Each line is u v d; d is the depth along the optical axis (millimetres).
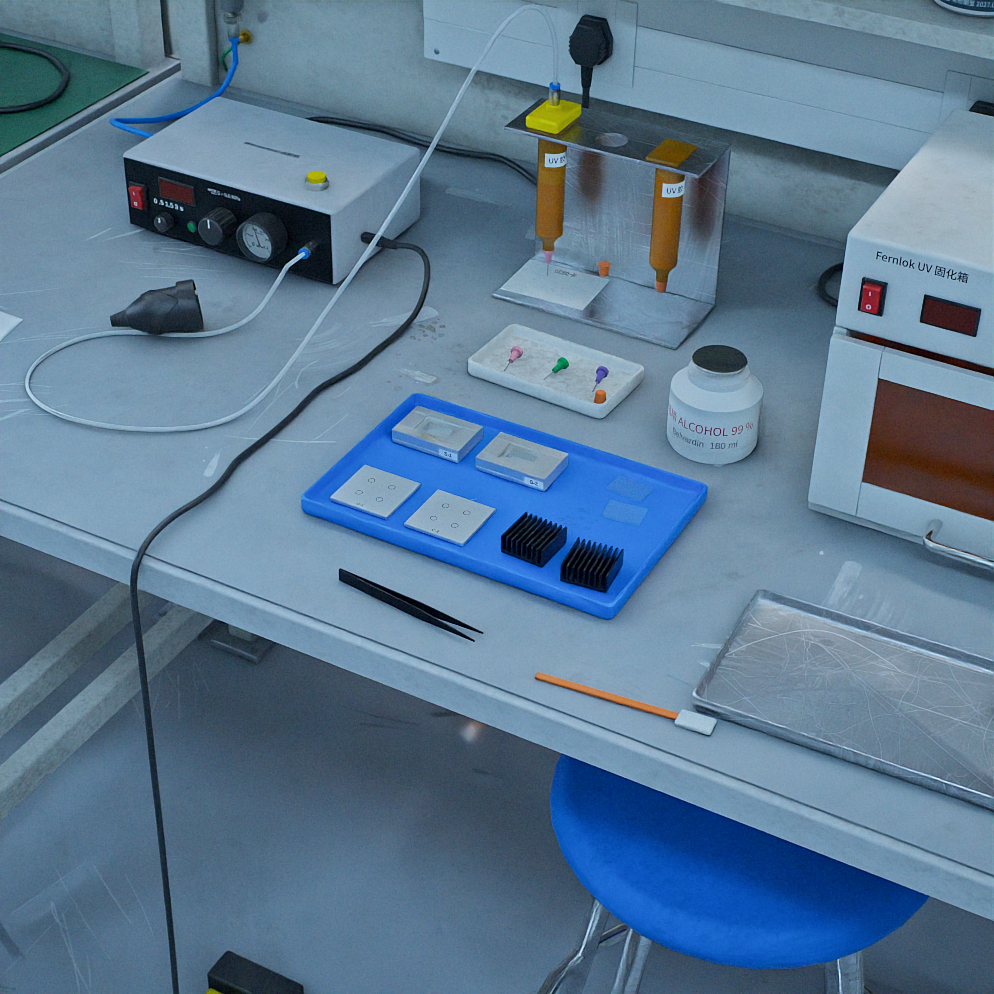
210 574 1344
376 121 1965
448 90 1901
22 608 2561
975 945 2110
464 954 2087
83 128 1945
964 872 1127
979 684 1260
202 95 2012
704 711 1232
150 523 1392
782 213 1786
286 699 2421
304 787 2293
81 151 1897
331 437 1488
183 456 1463
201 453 1467
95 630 2320
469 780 2308
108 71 2059
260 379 1556
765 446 1489
